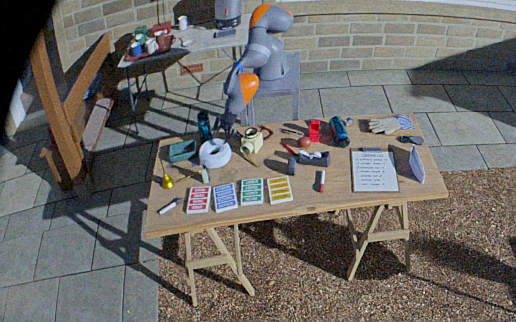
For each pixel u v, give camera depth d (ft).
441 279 9.012
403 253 9.151
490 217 10.435
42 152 5.990
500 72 14.948
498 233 10.222
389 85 12.681
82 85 6.420
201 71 10.259
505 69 14.980
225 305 7.269
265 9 5.490
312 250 8.584
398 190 6.747
